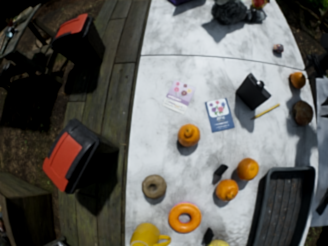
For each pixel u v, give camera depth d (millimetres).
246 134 502
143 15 1614
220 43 593
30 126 1418
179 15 647
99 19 1684
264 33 594
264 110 515
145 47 615
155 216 465
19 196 815
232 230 430
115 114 1350
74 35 1037
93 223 1138
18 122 1454
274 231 404
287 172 453
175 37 615
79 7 1839
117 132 1311
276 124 499
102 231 1118
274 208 426
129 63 1459
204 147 506
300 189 430
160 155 512
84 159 816
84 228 1128
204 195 470
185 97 547
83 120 1365
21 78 1631
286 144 478
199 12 645
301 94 514
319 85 583
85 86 1450
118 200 1179
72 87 1466
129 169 509
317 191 469
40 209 1011
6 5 1940
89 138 843
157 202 477
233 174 477
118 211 1156
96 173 1100
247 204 447
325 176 478
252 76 413
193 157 501
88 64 1512
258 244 398
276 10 634
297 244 332
